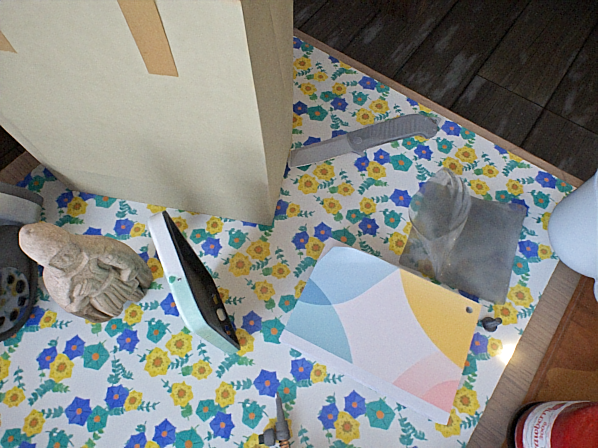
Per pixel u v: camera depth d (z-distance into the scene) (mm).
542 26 1726
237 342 352
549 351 355
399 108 469
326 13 1767
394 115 465
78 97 278
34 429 330
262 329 363
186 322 216
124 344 358
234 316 368
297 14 1765
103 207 416
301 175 431
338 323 347
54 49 245
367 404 337
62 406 337
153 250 396
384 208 414
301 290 378
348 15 1761
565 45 1678
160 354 355
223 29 200
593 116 1522
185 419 333
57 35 234
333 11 1772
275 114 285
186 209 410
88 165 360
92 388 343
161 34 217
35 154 363
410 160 439
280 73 281
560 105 1545
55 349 357
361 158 440
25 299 360
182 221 409
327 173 432
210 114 264
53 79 267
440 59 1648
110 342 359
